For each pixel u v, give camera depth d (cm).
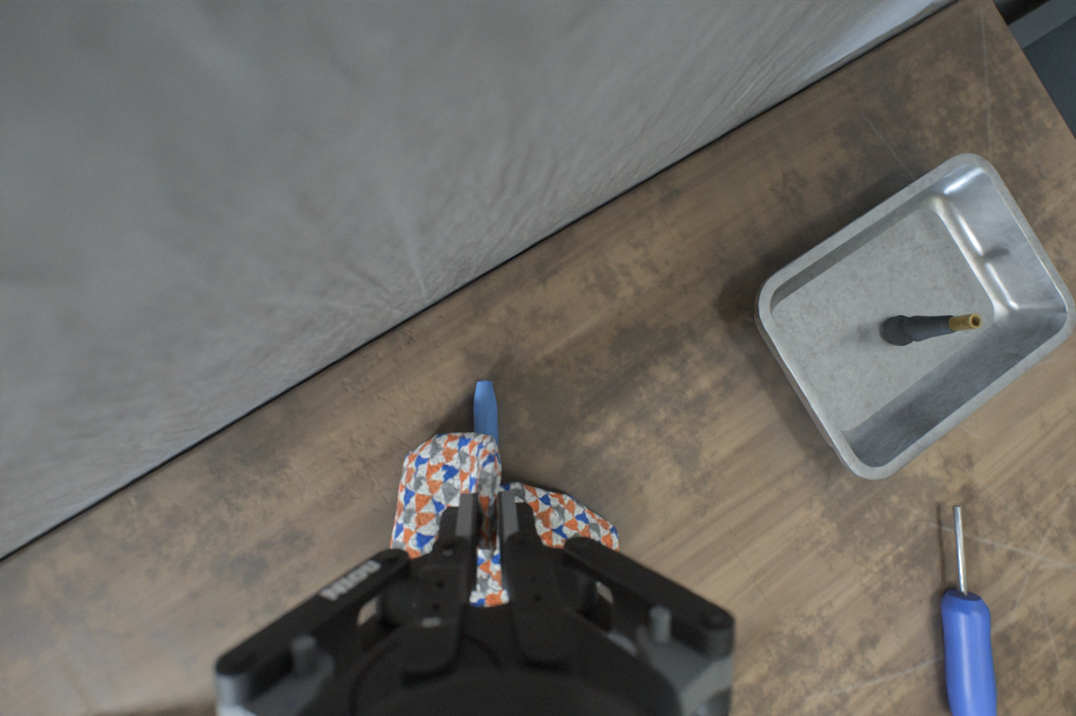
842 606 28.7
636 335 28.0
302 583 24.7
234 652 12.1
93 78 5.2
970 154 28.4
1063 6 46.5
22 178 5.8
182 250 8.9
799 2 15.7
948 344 30.3
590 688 8.5
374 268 16.1
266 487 24.8
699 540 27.7
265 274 11.8
